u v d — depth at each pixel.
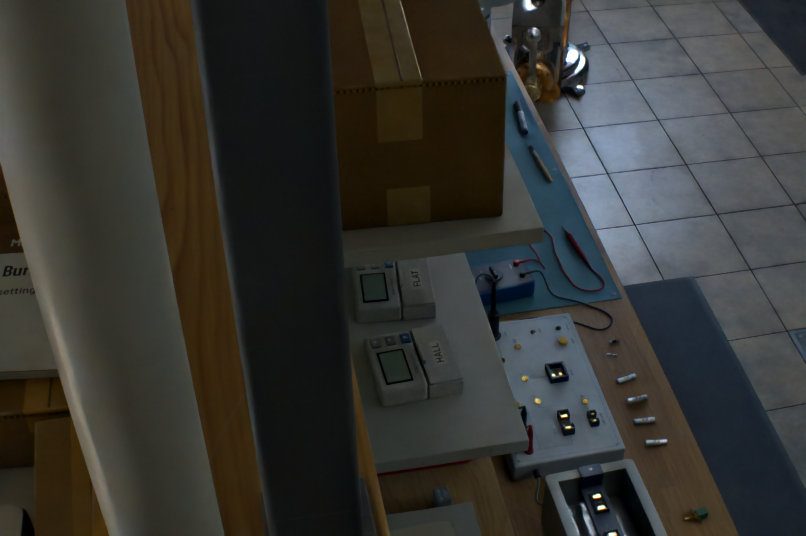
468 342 1.558
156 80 0.741
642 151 4.315
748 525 2.994
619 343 2.301
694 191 4.123
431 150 1.172
